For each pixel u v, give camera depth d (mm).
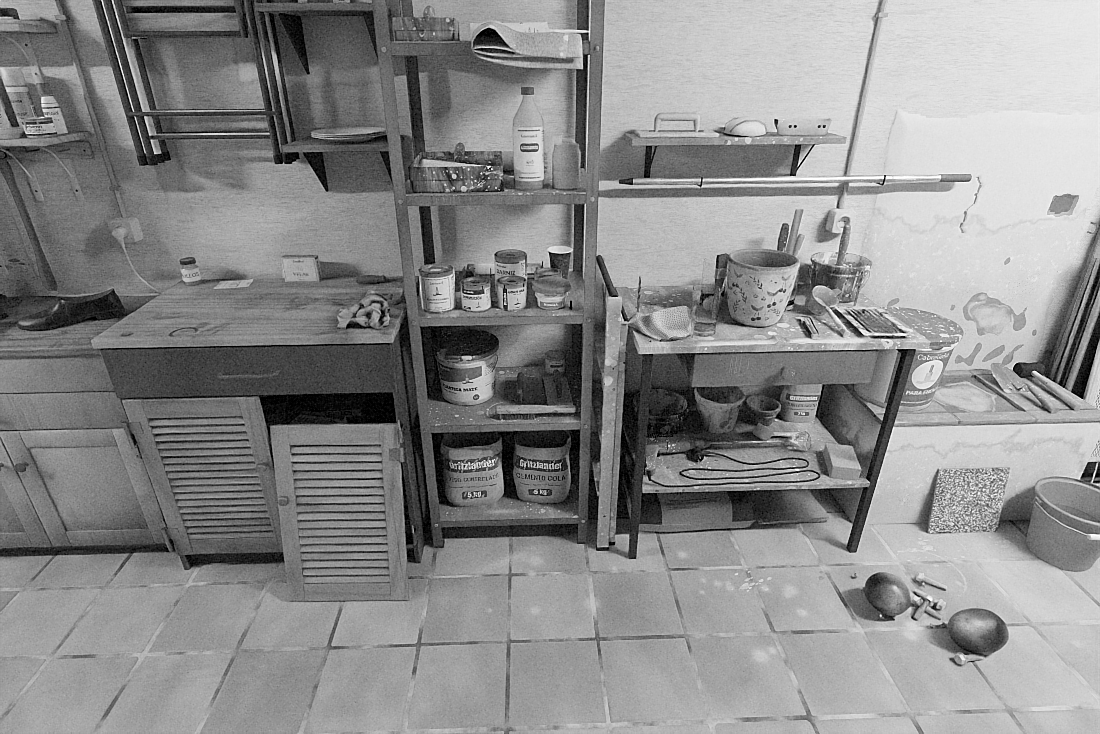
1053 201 2082
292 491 1839
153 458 1812
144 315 1789
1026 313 2256
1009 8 1819
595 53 1458
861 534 2065
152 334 1667
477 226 2053
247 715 1593
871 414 2096
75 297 1880
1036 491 2044
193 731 1556
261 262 2082
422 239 2009
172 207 1990
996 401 2166
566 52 1405
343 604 1916
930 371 2001
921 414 2065
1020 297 2226
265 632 1822
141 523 2018
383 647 1776
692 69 1862
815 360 1744
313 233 2044
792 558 2081
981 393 2216
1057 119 1958
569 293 1910
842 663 1721
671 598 1930
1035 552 2082
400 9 1717
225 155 1925
